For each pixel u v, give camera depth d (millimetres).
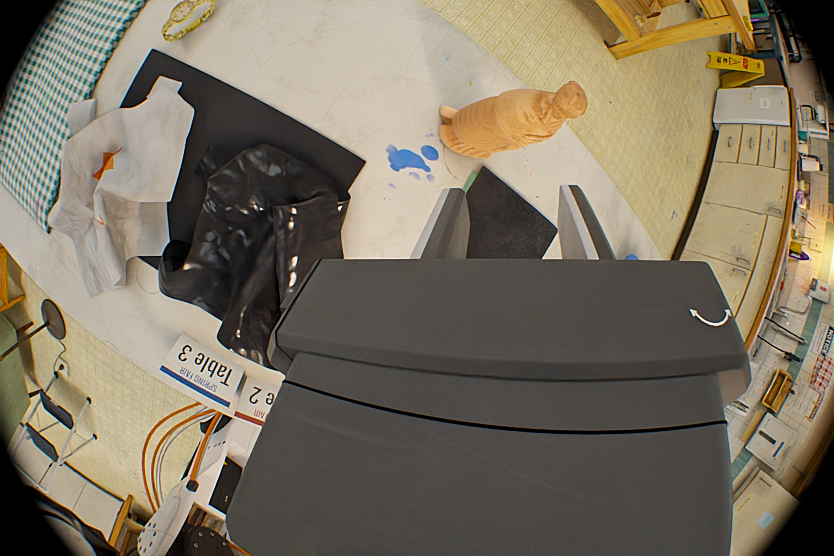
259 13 256
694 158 1547
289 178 319
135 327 325
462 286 52
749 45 394
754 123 1083
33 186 179
